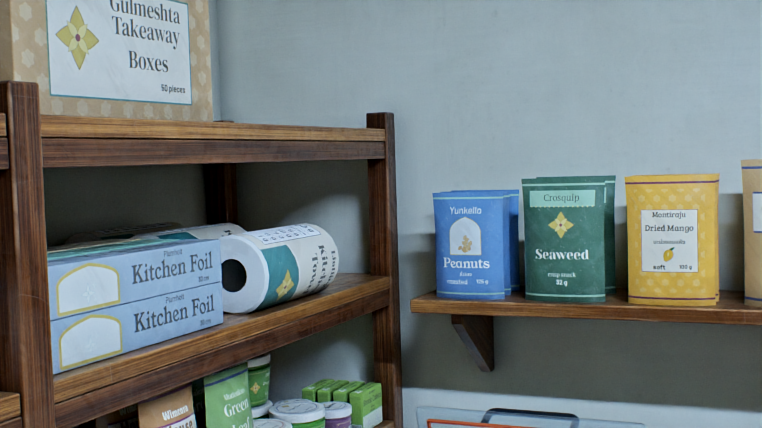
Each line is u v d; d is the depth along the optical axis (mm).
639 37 1592
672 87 1577
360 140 1610
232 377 1312
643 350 1621
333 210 1833
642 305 1431
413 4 1744
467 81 1713
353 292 1580
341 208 1826
